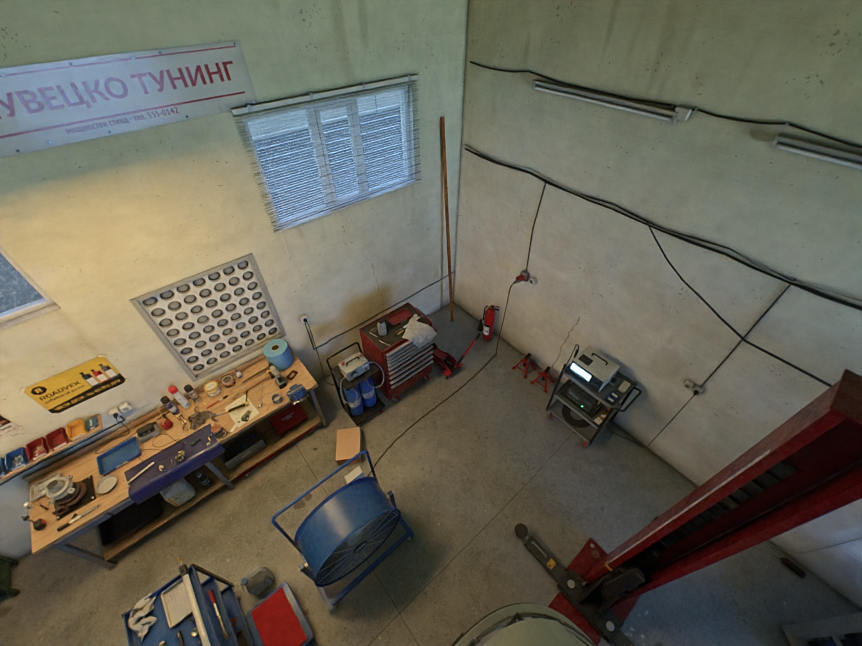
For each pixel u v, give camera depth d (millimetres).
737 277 2616
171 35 2133
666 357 3355
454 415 4352
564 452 4016
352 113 3171
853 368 2331
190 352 3373
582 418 4177
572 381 3961
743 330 2745
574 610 2999
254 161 2810
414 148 3680
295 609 2907
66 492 2718
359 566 3254
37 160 2045
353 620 2980
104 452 3129
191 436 3240
